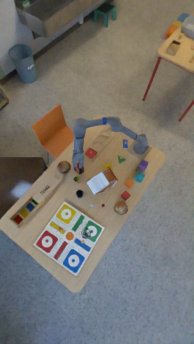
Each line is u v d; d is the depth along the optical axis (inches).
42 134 66.86
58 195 52.01
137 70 112.71
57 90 103.31
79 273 44.47
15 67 96.62
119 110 100.14
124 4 139.16
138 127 96.48
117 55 116.97
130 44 121.73
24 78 100.84
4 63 96.73
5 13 83.31
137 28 128.70
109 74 110.18
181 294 68.51
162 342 62.80
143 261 72.12
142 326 64.21
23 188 62.99
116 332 63.20
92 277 69.13
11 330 61.95
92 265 45.70
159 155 58.64
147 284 69.18
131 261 71.90
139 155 57.76
